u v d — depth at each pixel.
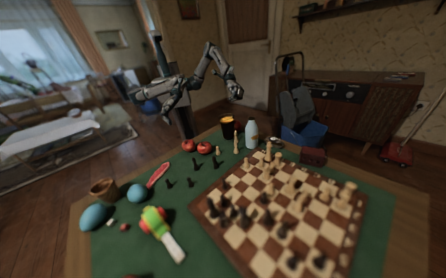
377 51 1.326
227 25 2.351
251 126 0.586
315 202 0.399
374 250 0.310
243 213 0.334
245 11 2.030
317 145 1.278
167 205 0.469
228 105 3.138
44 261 1.054
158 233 0.380
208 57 0.982
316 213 0.375
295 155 0.578
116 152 2.164
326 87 1.384
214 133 0.806
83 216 0.414
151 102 2.818
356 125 1.346
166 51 2.143
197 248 0.357
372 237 0.329
